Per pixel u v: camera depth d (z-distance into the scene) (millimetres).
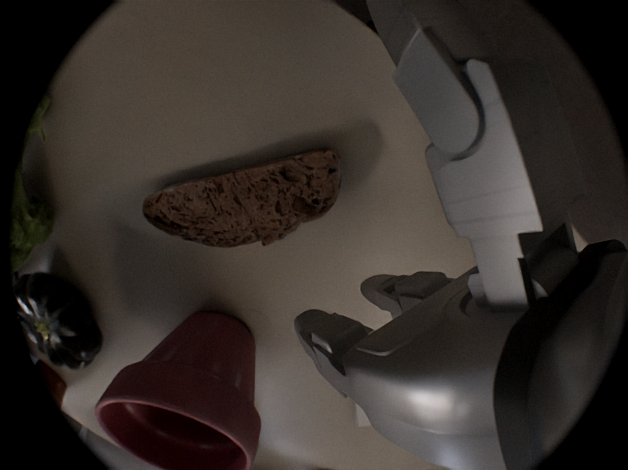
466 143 57
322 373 142
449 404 57
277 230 237
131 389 178
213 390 196
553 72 788
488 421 51
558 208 52
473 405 53
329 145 220
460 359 58
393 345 78
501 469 51
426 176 229
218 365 226
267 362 329
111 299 296
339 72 197
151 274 279
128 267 276
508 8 715
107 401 176
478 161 56
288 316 297
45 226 206
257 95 205
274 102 207
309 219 229
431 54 55
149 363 200
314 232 253
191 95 205
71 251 270
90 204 246
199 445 257
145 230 257
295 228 233
